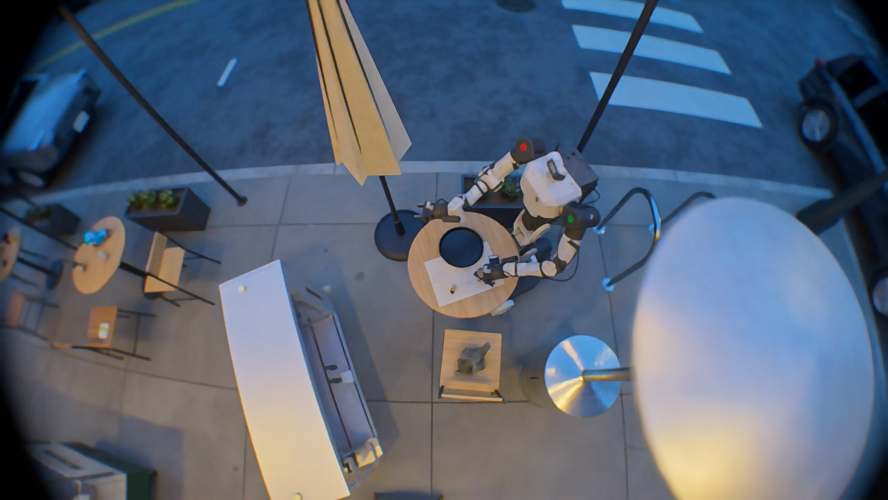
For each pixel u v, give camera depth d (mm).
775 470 413
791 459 410
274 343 1631
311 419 1493
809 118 3485
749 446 435
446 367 2002
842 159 3029
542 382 1761
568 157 1442
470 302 1877
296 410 1506
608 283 2648
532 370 2015
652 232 2879
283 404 1514
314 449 1438
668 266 598
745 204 664
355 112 1343
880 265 2524
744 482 422
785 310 498
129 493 1585
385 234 2780
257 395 1524
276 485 1358
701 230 625
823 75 3087
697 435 467
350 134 1424
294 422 1483
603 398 1636
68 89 2941
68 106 2975
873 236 2649
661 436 484
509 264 1688
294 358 1605
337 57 1110
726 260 576
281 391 1539
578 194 1396
